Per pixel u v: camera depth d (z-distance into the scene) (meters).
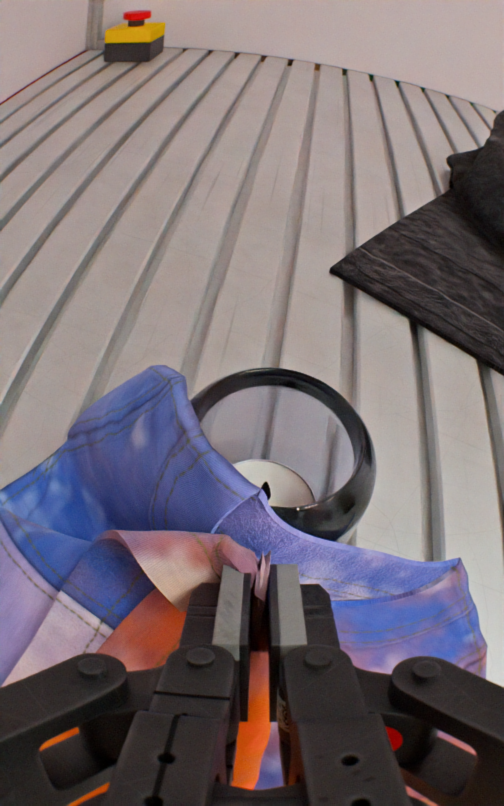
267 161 0.431
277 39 0.673
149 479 0.155
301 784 0.056
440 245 0.367
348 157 0.485
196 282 0.313
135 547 0.124
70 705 0.071
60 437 0.234
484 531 0.224
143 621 0.141
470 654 0.176
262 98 0.545
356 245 0.361
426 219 0.390
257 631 0.118
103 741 0.078
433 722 0.071
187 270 0.320
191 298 0.304
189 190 0.408
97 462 0.188
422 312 0.313
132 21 0.596
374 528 0.222
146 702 0.081
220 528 0.142
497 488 0.255
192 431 0.142
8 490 0.196
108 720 0.077
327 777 0.053
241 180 0.404
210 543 0.129
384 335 0.301
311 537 0.140
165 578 0.125
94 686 0.077
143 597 0.143
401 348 0.296
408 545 0.217
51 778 0.070
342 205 0.394
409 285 0.329
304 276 0.328
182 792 0.050
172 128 0.466
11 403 0.257
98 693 0.076
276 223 0.365
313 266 0.336
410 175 0.450
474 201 0.381
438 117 0.611
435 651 0.177
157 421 0.158
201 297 0.306
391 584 0.166
